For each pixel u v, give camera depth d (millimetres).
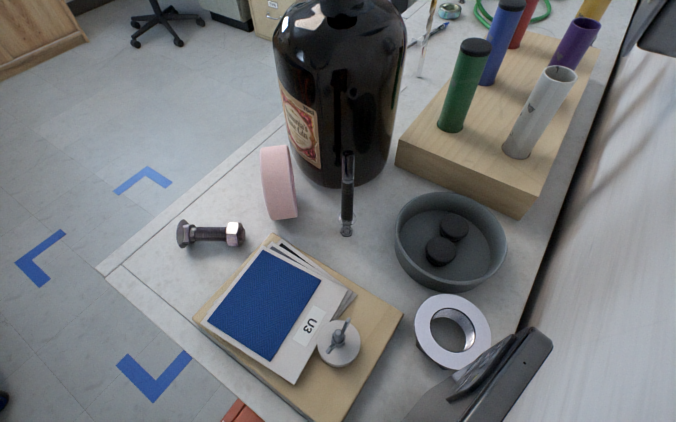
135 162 1652
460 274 285
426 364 247
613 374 141
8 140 1768
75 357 1116
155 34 2418
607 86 492
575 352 180
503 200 313
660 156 207
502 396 91
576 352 179
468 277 284
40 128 1821
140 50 2289
